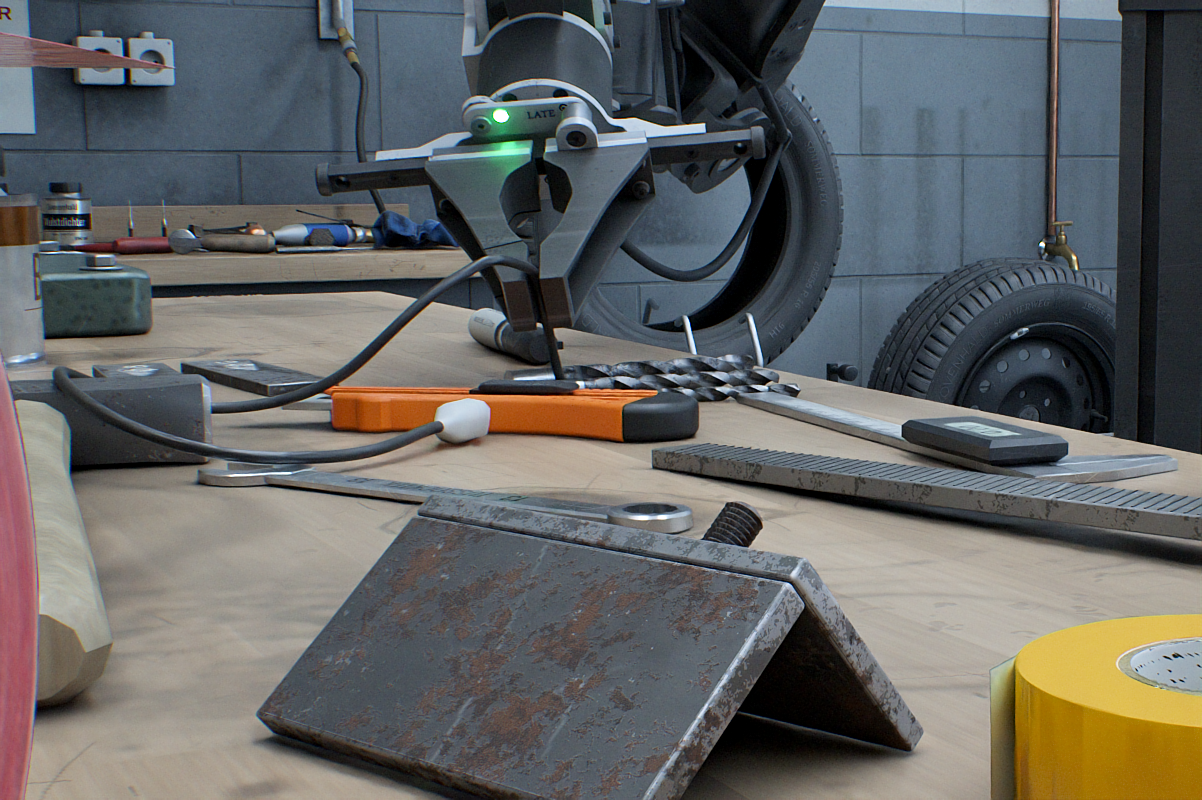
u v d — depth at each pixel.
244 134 3.472
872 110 4.113
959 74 4.211
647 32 0.948
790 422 0.733
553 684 0.304
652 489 0.584
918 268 4.220
